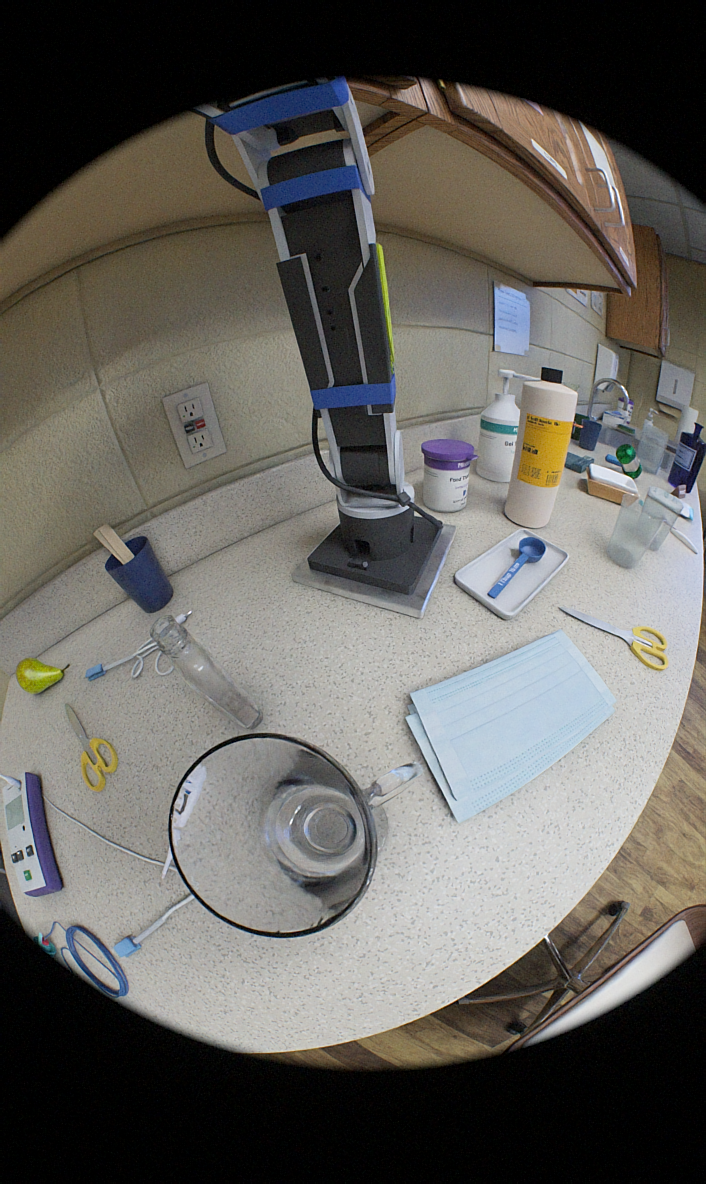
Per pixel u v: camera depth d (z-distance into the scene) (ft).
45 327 0.351
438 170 0.321
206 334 0.873
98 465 0.881
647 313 1.877
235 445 1.272
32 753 0.503
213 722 0.749
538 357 2.190
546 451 1.074
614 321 2.472
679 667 0.652
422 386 1.706
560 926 1.020
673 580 0.965
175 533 1.247
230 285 0.777
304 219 0.270
